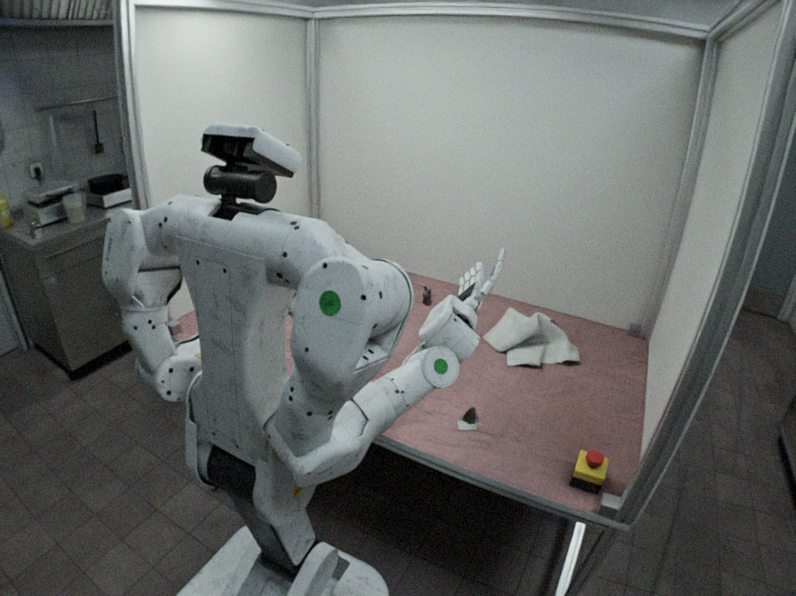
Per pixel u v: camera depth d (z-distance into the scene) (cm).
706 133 113.4
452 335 85.5
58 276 205.8
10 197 221.7
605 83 126.8
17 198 226.0
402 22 148.9
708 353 63.1
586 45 124.7
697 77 112.5
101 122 264.9
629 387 124.5
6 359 240.2
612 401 118.9
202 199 67.5
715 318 60.7
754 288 340.8
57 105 228.4
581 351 141.1
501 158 152.7
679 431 70.0
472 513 176.6
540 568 152.7
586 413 114.5
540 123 141.6
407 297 61.1
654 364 122.5
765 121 47.7
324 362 53.6
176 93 123.3
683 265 115.1
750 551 148.8
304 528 96.4
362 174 181.9
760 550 148.6
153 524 158.5
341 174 186.7
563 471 96.6
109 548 144.6
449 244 175.6
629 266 145.3
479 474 96.2
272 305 66.5
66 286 211.4
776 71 44.6
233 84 141.6
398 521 172.1
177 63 120.0
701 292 85.0
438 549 160.9
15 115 210.9
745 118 70.2
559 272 158.5
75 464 178.5
